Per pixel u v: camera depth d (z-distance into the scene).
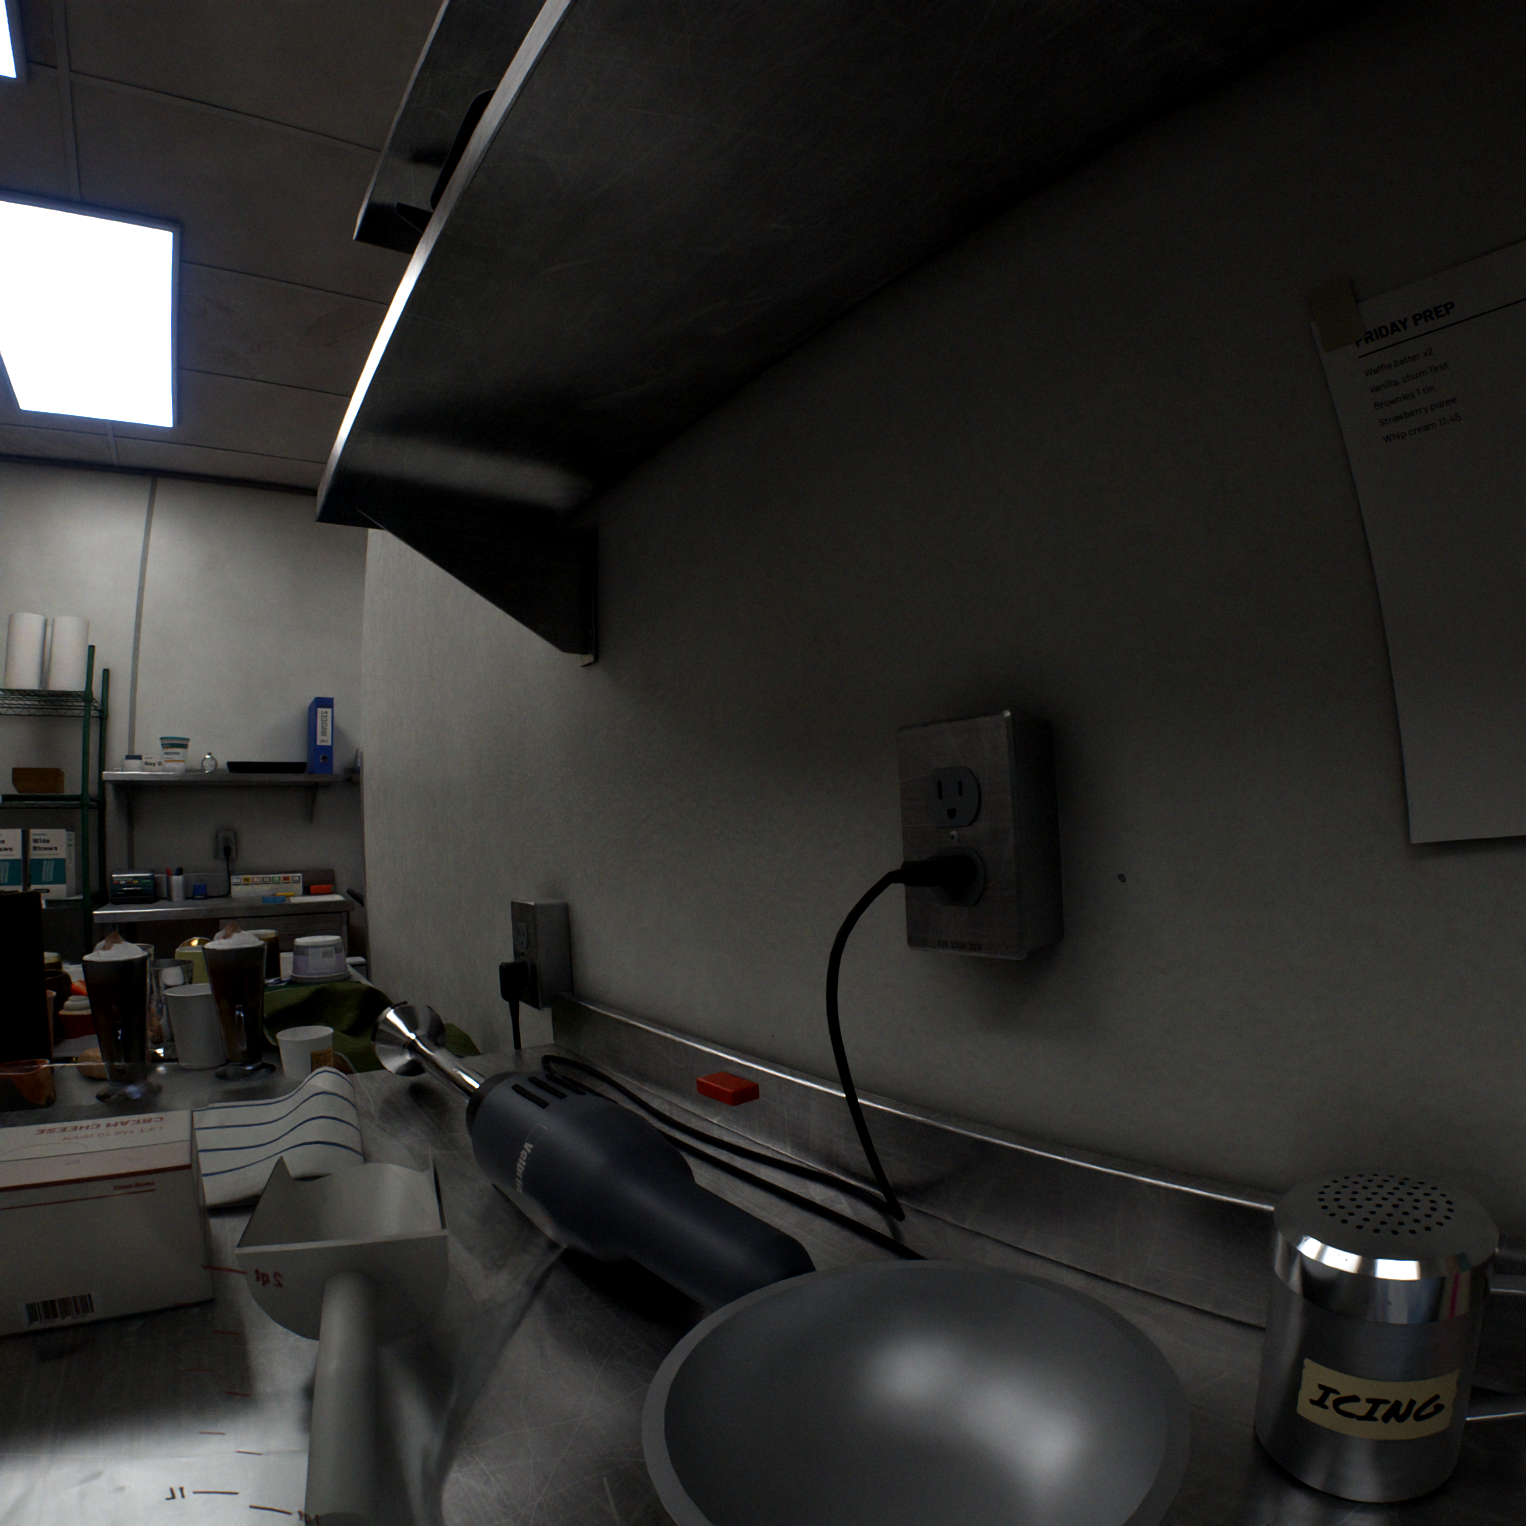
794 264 0.445
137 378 2.135
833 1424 0.233
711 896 0.616
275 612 3.140
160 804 2.781
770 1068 0.527
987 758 0.365
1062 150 0.343
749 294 0.474
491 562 0.730
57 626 2.267
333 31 1.152
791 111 0.323
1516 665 0.219
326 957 1.340
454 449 0.654
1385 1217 0.188
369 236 0.737
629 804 0.722
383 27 1.169
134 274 1.668
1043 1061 0.379
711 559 0.623
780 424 0.556
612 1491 0.209
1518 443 0.213
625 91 0.304
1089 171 0.349
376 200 0.707
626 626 0.732
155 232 1.542
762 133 0.337
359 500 0.653
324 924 2.653
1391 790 0.257
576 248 0.415
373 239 0.740
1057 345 0.374
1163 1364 0.191
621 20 0.264
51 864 2.202
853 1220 0.400
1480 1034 0.225
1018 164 0.356
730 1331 0.241
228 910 2.442
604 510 0.778
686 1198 0.325
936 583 0.442
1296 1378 0.185
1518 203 0.201
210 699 2.943
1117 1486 0.174
